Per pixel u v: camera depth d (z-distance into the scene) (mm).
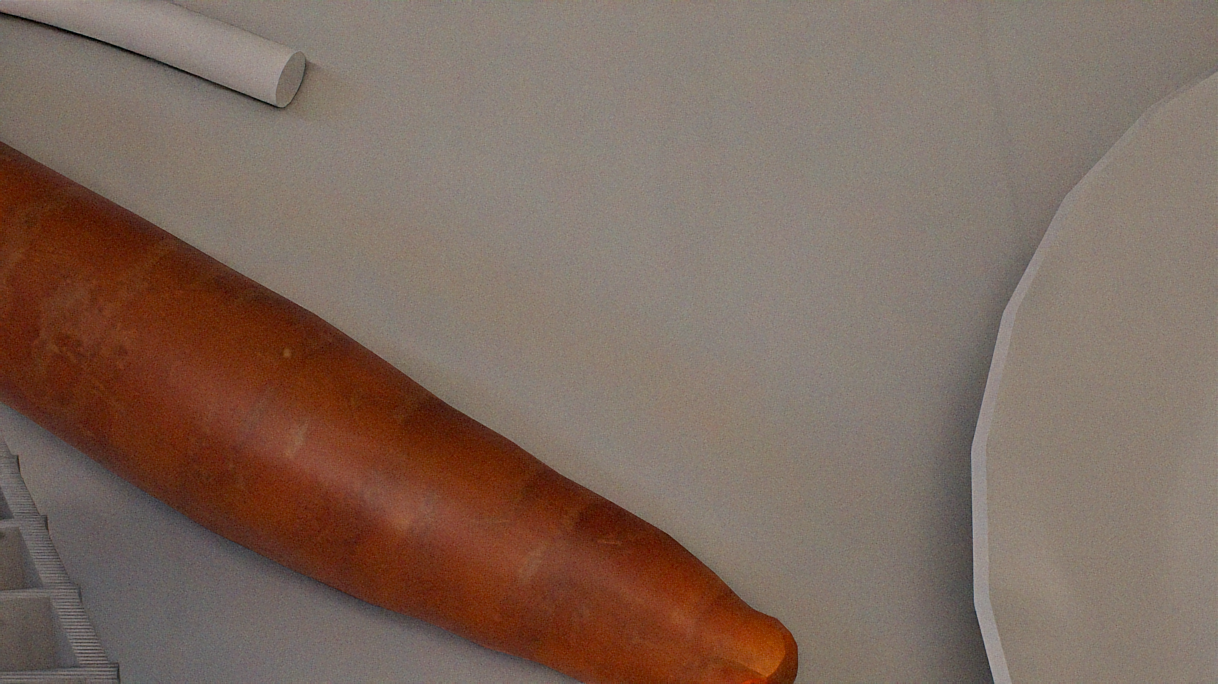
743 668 177
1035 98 222
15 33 225
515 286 210
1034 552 178
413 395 186
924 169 217
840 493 199
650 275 211
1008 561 175
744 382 205
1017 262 212
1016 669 169
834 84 222
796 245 212
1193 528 192
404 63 223
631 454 201
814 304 209
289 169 217
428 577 180
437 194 215
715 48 224
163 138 218
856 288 210
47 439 201
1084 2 228
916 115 220
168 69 223
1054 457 184
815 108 221
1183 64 224
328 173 216
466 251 212
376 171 216
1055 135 219
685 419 203
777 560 196
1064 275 189
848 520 198
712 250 212
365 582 182
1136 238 194
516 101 221
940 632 192
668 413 203
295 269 211
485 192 215
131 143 218
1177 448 195
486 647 184
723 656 177
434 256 212
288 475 180
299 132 219
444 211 214
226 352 183
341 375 184
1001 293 210
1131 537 189
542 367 205
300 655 191
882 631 192
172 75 222
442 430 183
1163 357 196
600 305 209
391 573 180
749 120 220
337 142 218
